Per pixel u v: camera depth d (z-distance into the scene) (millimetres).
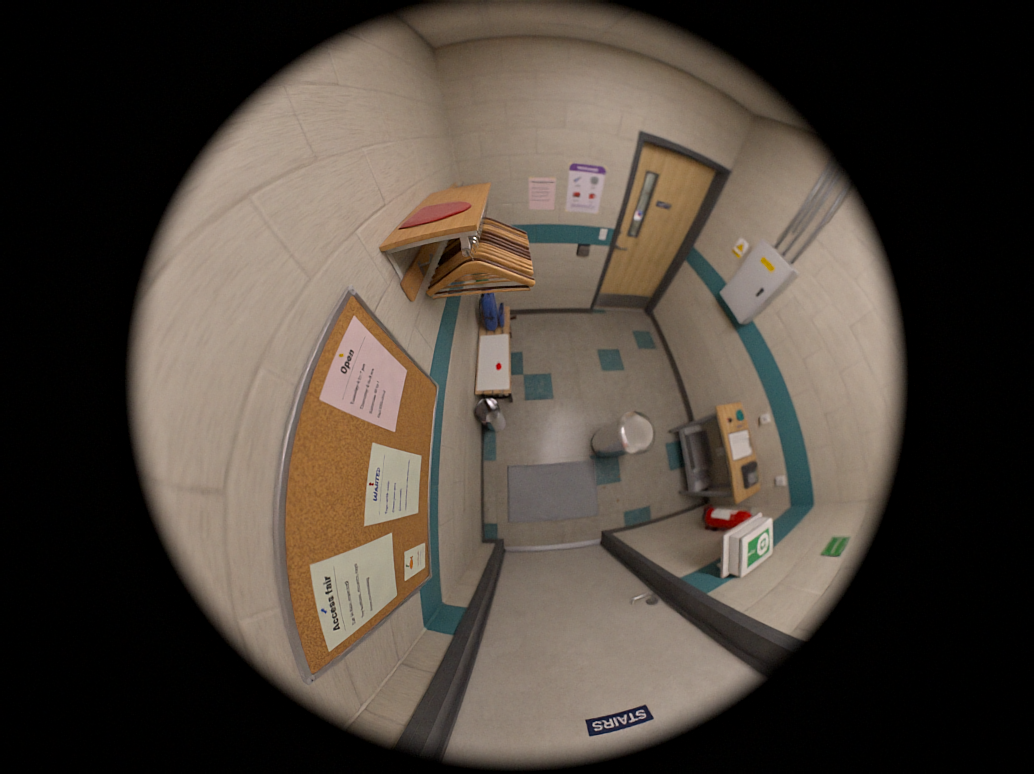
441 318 981
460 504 1050
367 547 306
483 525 1518
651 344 2274
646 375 2089
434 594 522
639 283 2117
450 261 702
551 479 1689
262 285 147
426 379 765
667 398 1948
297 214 167
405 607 344
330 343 304
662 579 559
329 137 136
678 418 1835
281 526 137
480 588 700
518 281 679
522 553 1370
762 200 472
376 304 467
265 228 119
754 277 763
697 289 1502
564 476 1693
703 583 395
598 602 616
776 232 489
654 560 749
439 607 513
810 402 473
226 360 104
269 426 172
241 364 129
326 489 254
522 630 480
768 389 833
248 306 130
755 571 270
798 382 572
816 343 414
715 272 1212
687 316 1734
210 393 79
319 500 230
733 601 214
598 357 2222
